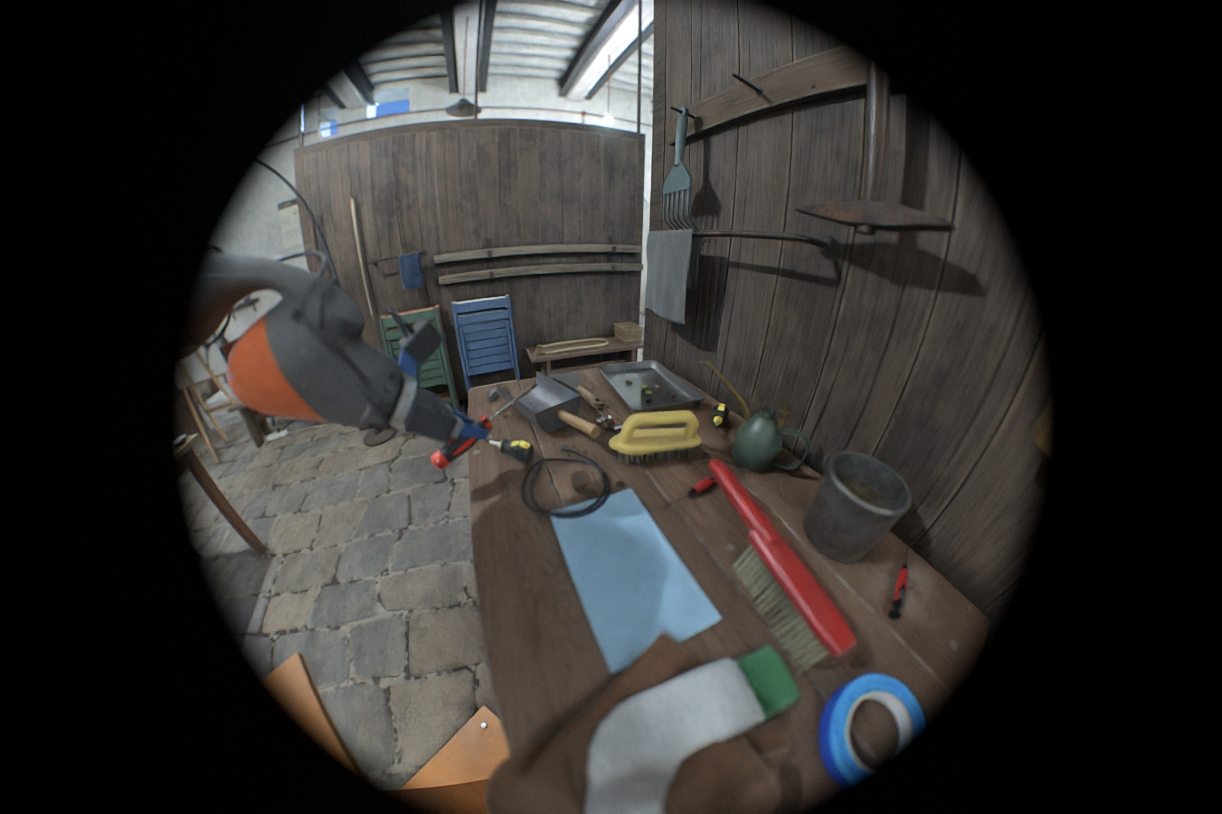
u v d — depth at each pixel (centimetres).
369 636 78.6
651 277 73.3
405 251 160.8
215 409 147.1
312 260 131.8
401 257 156.2
